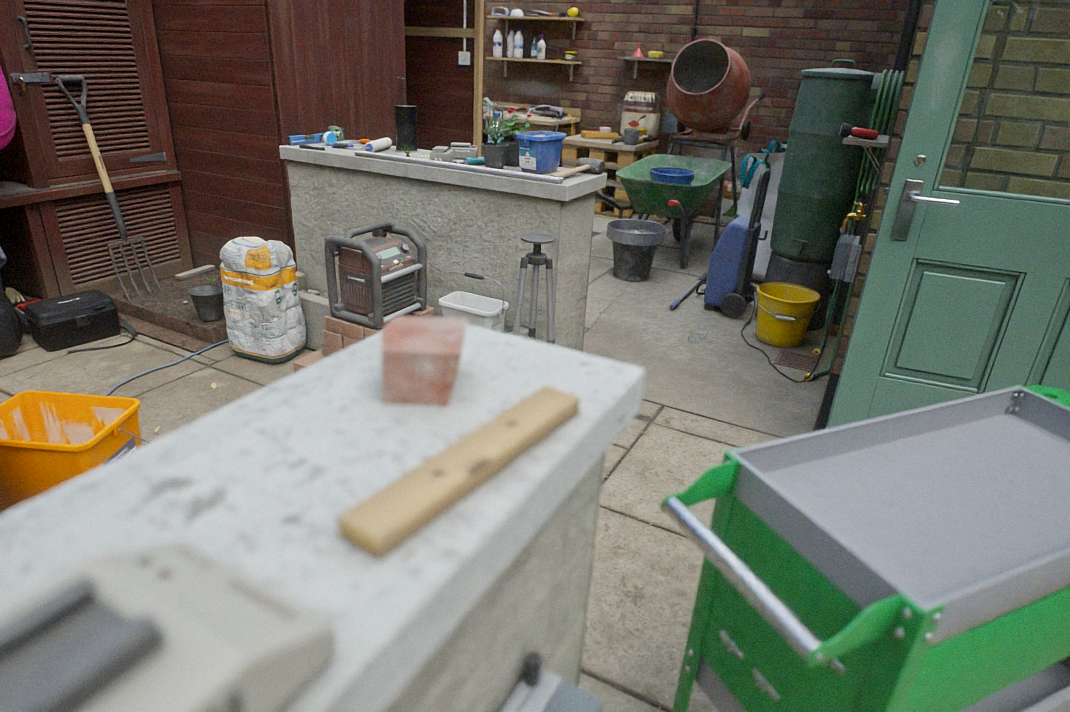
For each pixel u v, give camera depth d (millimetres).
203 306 3158
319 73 3467
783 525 920
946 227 1953
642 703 1502
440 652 602
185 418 2529
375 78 3829
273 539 535
